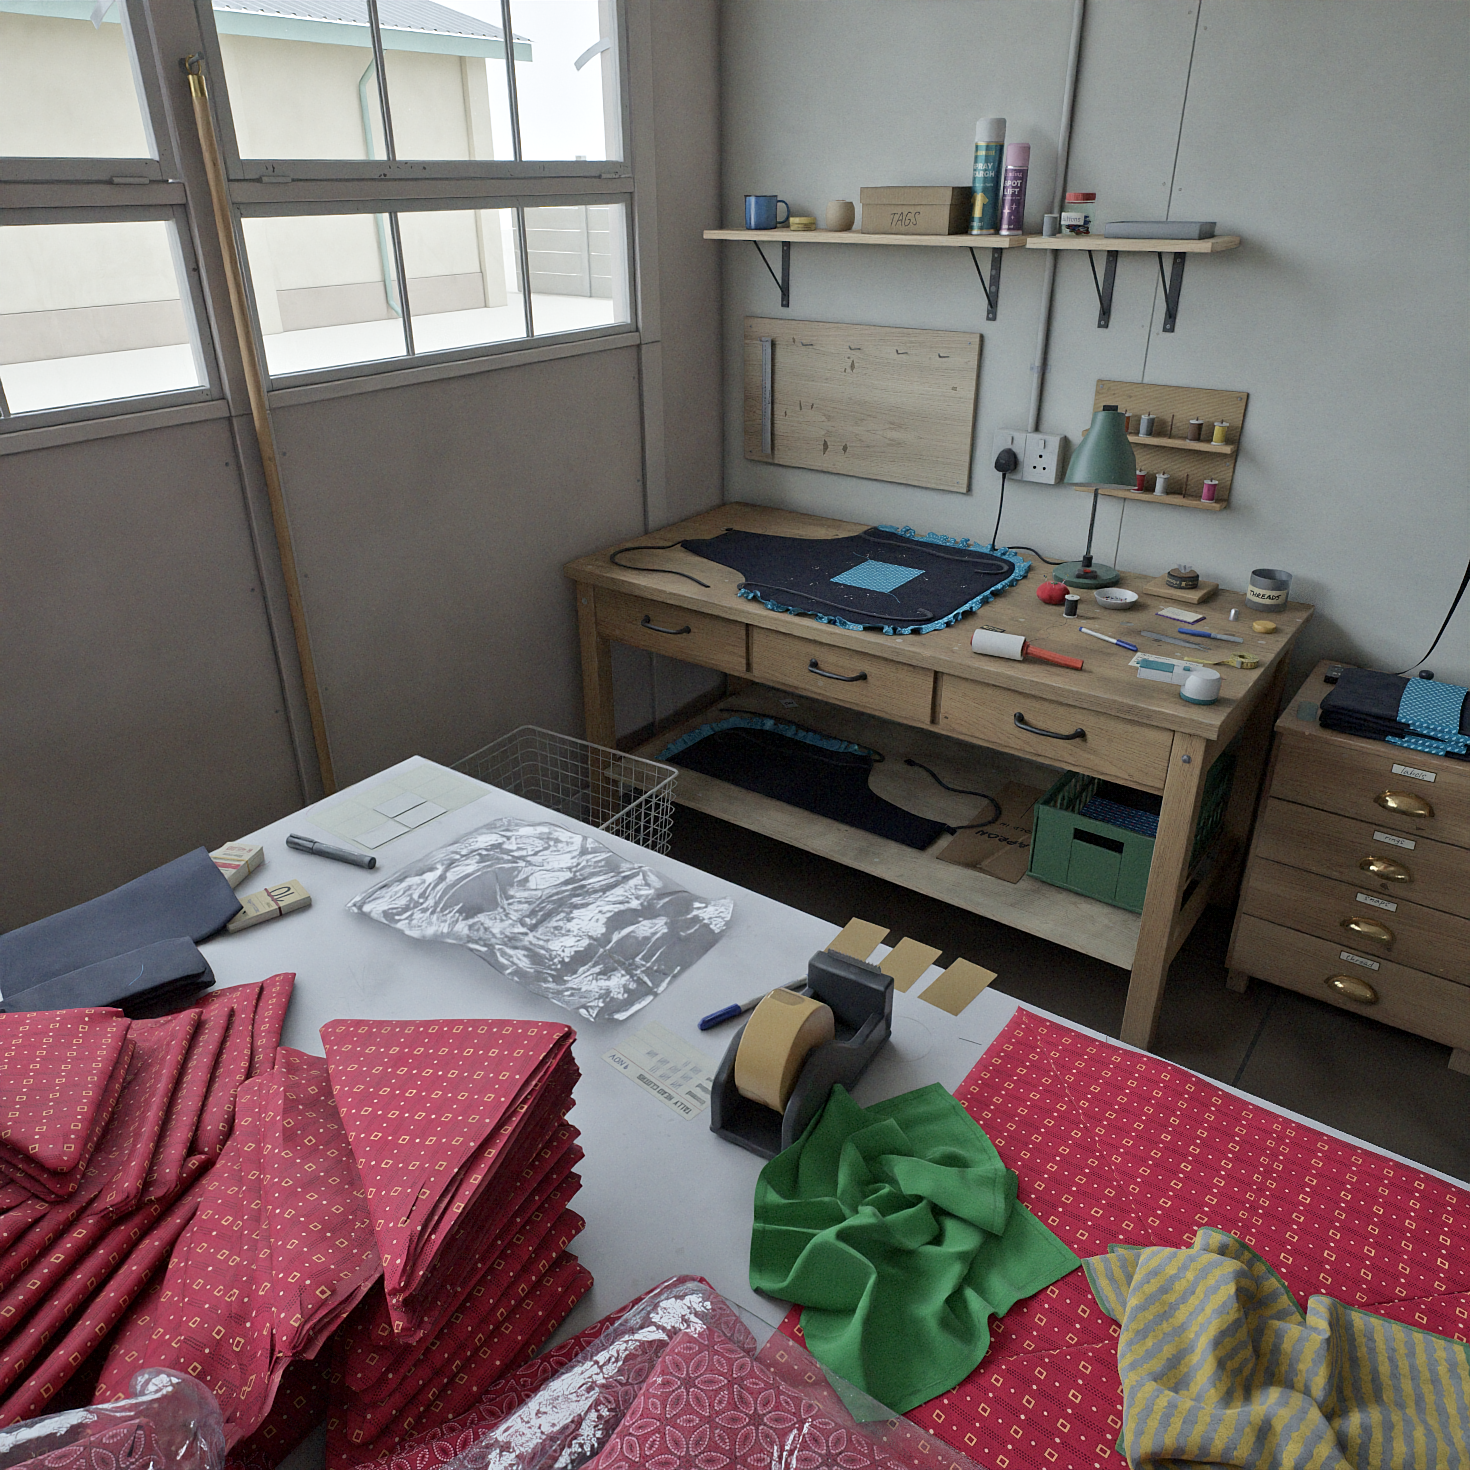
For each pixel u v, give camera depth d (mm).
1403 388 2373
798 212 3034
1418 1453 787
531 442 2813
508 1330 850
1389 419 2407
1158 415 2667
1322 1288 911
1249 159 2391
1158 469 2710
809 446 3253
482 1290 846
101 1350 859
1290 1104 2308
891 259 2927
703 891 1415
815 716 3443
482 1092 885
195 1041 1121
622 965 1285
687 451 3316
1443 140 2196
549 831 1547
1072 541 2908
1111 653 2356
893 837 2798
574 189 2707
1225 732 2325
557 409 2855
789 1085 1018
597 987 1251
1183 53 2394
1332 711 2300
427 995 1242
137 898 1394
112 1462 667
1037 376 2791
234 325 2120
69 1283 834
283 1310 744
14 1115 931
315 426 2324
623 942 1323
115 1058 1036
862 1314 853
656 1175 1017
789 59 2901
